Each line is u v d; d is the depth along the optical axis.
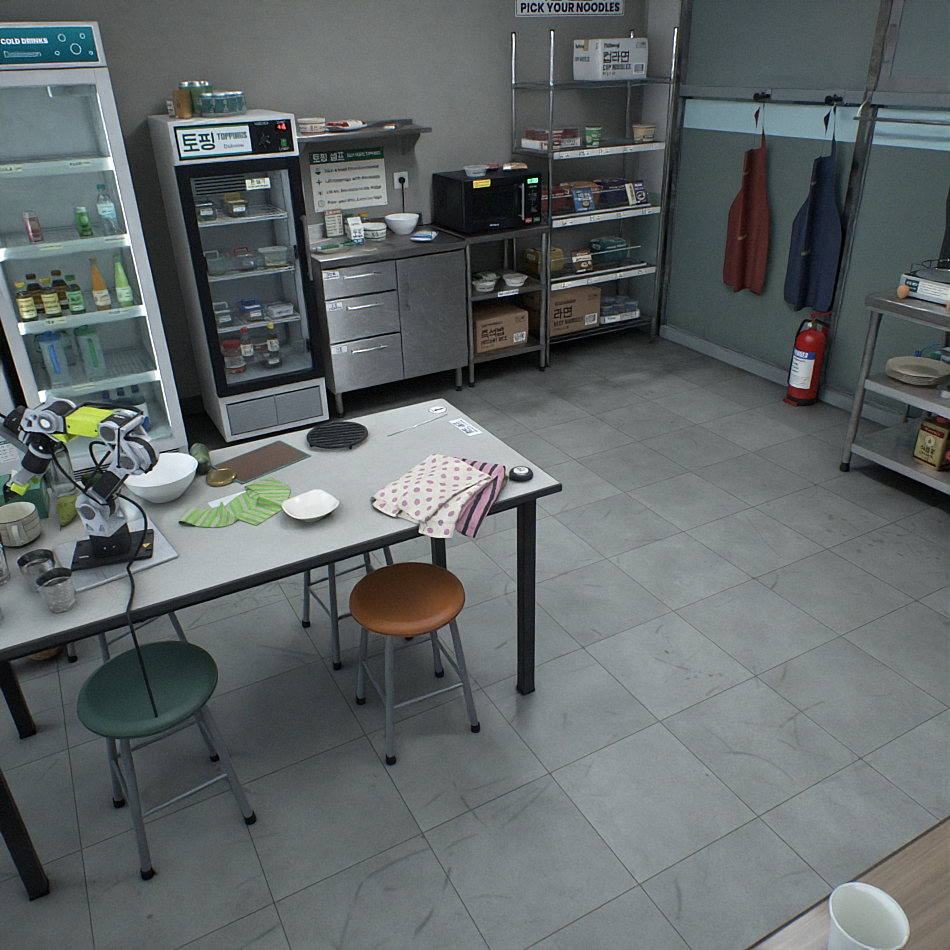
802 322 4.467
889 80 3.841
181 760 2.384
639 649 2.764
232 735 2.466
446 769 2.326
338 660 2.706
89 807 2.243
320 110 4.380
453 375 5.144
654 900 1.953
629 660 2.716
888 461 3.625
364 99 4.467
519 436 4.308
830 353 4.531
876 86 3.902
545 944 1.864
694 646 2.770
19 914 1.966
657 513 3.562
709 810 2.177
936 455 3.479
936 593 2.995
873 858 2.036
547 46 4.851
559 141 4.710
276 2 4.073
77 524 2.110
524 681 2.558
